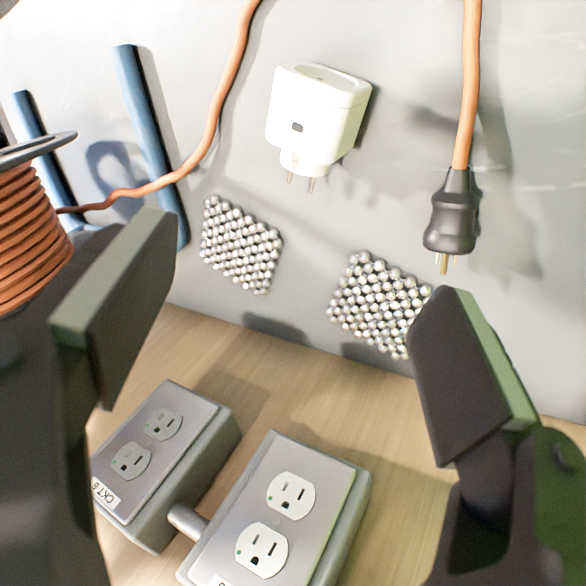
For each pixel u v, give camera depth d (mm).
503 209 209
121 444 264
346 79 205
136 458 251
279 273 352
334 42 202
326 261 311
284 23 208
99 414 355
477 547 50
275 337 425
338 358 383
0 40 362
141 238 58
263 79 239
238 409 343
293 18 204
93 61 308
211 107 264
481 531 53
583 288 208
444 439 64
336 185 262
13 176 265
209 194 336
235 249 357
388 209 251
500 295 244
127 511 218
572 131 165
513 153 188
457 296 74
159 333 460
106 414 355
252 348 414
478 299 255
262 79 240
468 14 153
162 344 441
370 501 253
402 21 177
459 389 64
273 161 277
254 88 247
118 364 54
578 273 205
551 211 194
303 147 200
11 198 264
